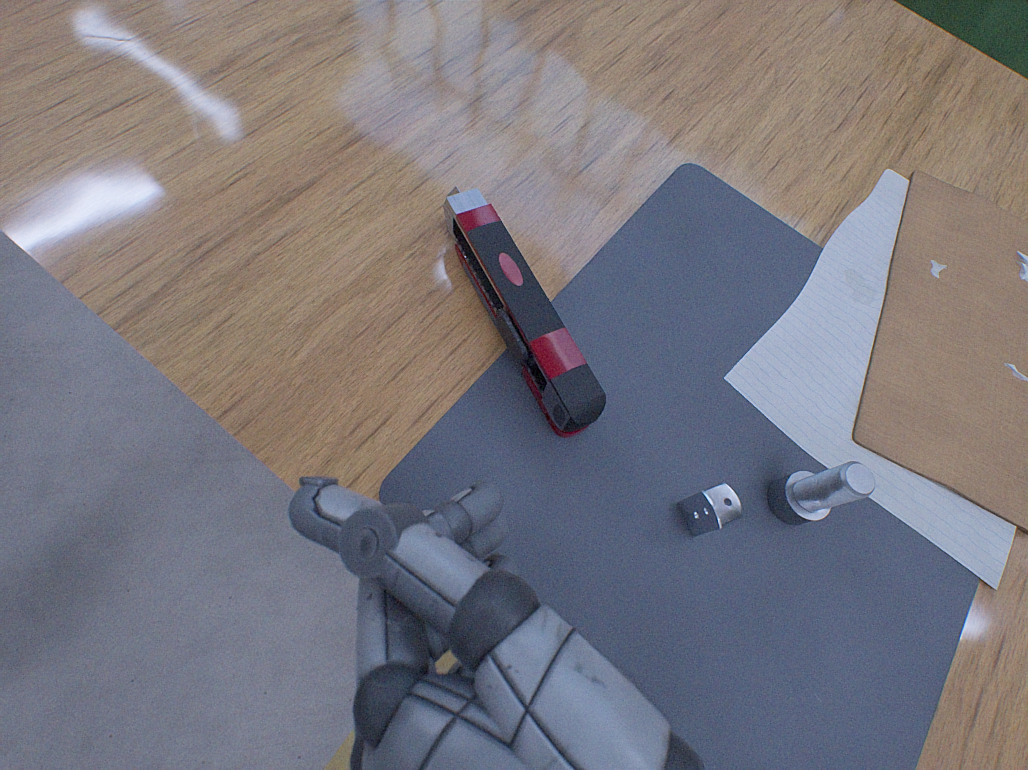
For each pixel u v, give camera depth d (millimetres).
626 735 103
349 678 893
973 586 346
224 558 936
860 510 355
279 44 447
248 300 354
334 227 386
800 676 309
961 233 471
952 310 431
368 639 129
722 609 318
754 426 368
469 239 346
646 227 424
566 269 401
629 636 305
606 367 370
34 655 845
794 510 327
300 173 400
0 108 384
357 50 458
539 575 310
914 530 355
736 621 316
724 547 332
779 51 543
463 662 118
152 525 940
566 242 410
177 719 839
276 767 834
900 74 557
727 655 308
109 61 415
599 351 374
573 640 116
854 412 384
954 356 410
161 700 846
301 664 891
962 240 467
